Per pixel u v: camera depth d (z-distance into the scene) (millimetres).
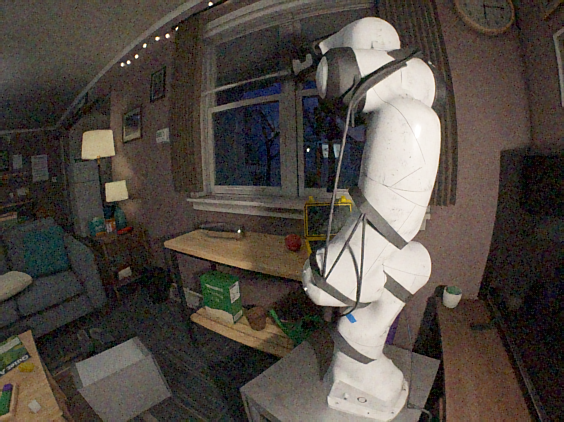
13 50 867
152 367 829
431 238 947
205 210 1531
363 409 390
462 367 456
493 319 566
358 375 404
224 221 1472
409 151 244
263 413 438
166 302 1788
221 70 1296
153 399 809
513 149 681
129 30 1386
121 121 1883
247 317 1193
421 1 629
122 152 1948
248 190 1445
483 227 817
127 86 1759
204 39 1289
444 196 816
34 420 265
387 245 310
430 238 949
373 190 292
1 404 237
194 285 1776
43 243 1221
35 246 1155
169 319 1564
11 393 290
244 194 1475
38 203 3412
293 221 1252
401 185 264
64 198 4289
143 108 1674
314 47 441
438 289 965
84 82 2091
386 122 251
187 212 1621
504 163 717
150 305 1717
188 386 980
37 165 3297
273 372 540
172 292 1858
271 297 1433
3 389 279
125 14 1145
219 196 1516
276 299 1418
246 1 1074
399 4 678
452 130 786
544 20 332
